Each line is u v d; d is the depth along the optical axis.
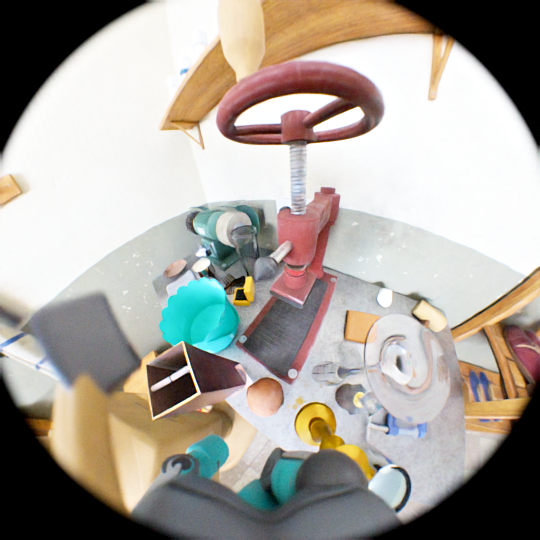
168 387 0.083
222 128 0.060
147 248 0.461
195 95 0.170
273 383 0.172
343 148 0.210
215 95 0.195
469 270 0.132
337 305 0.340
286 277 0.196
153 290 0.534
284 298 0.202
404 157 0.142
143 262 0.458
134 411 0.106
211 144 0.386
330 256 0.442
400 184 0.182
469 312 0.152
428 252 0.209
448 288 0.195
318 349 0.254
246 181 0.437
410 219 0.208
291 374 0.201
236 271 0.508
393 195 0.207
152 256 0.493
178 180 0.472
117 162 0.221
